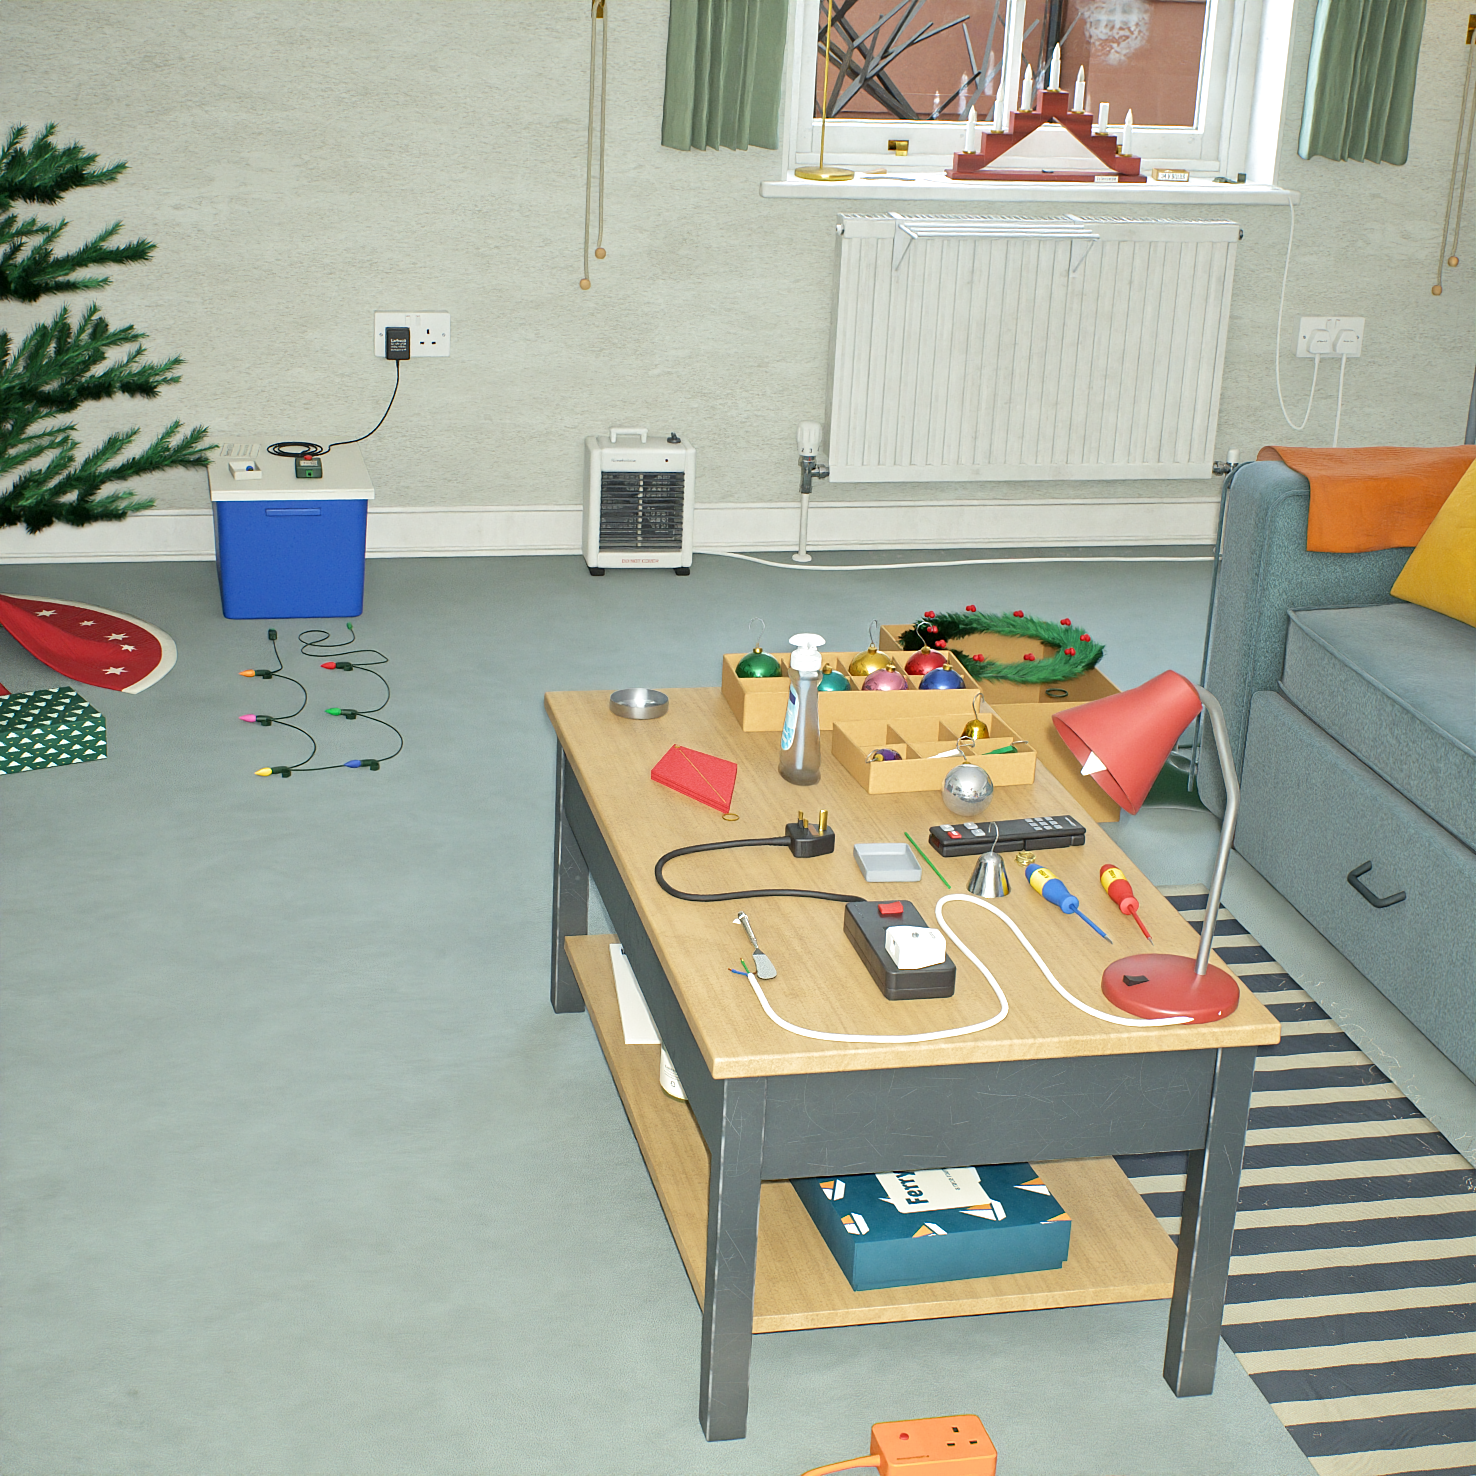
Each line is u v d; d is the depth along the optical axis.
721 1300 2.471
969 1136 2.475
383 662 4.638
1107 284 5.315
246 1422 2.520
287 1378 2.591
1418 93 5.416
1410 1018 3.359
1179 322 5.381
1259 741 3.781
